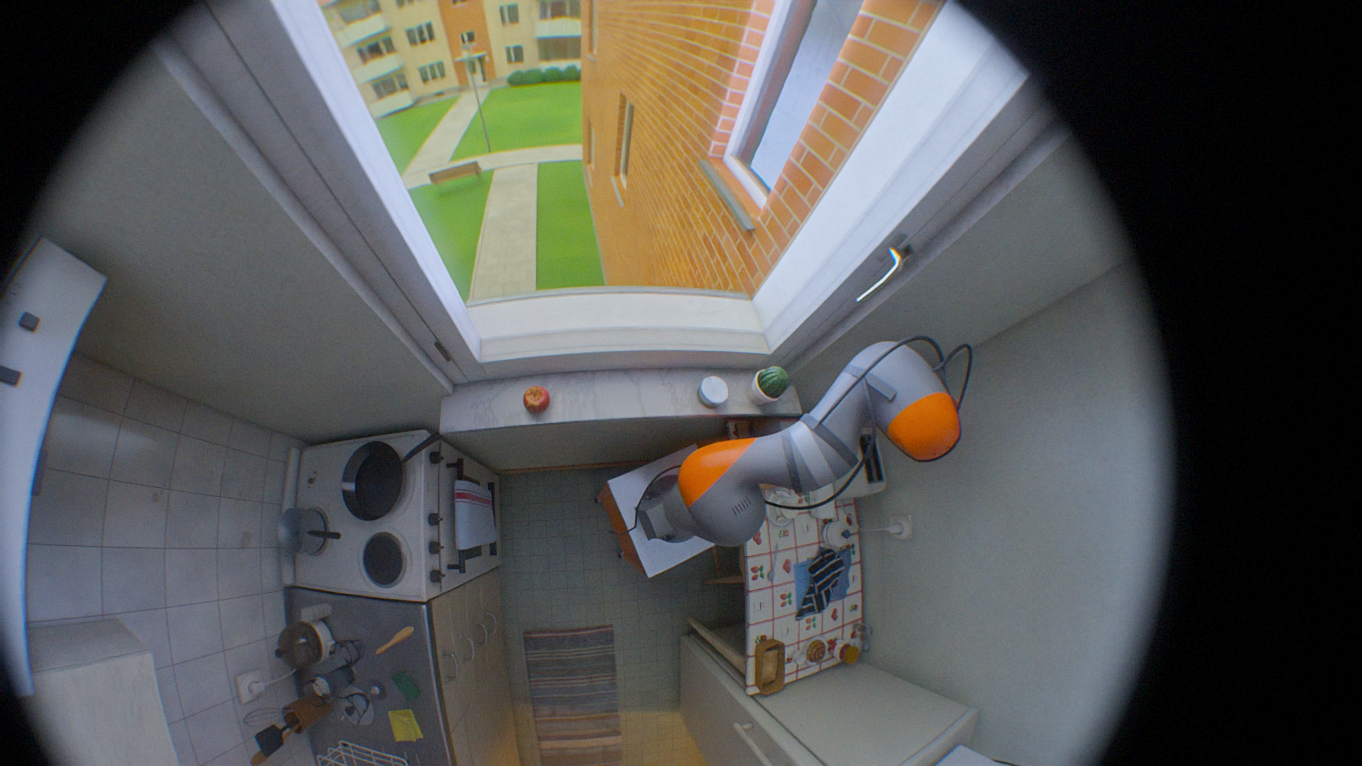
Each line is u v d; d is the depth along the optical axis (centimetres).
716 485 52.9
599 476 163.5
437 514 77.8
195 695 26.6
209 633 36.5
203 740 23.0
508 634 146.8
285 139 10.3
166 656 23.4
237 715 35.1
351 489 71.5
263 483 63.1
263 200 13.3
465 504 87.2
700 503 55.8
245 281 20.8
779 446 44.8
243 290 21.8
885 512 70.3
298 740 49.9
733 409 62.8
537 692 138.4
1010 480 27.5
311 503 73.4
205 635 35.2
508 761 104.1
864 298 30.1
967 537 39.2
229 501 50.4
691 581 150.0
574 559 154.6
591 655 142.9
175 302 16.9
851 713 47.4
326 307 30.7
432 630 67.4
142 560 23.9
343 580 68.5
